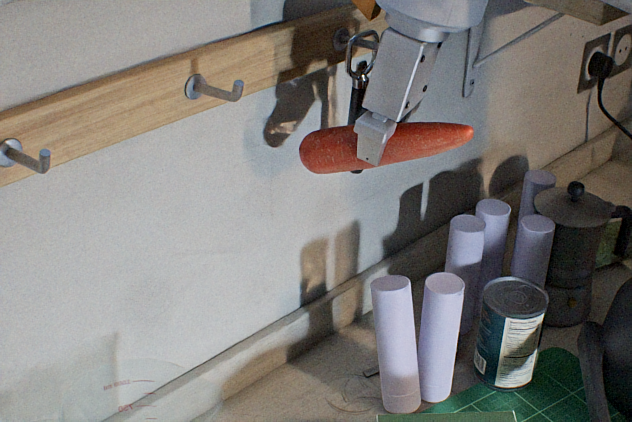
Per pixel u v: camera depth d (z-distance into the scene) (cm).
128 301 80.3
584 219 103.1
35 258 70.5
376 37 85.8
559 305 107.9
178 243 82.5
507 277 98.5
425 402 96.4
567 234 103.1
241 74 78.5
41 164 59.6
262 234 91.2
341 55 87.6
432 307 90.3
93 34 67.0
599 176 143.0
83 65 67.4
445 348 92.6
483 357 97.4
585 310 109.7
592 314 111.9
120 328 80.7
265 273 93.8
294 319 98.5
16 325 71.3
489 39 109.6
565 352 104.7
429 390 95.2
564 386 99.6
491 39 109.9
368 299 108.0
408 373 91.9
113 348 80.9
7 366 72.0
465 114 111.8
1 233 67.1
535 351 96.7
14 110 63.3
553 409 96.4
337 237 101.1
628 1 64.6
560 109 130.9
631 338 86.4
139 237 78.5
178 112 74.6
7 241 67.8
